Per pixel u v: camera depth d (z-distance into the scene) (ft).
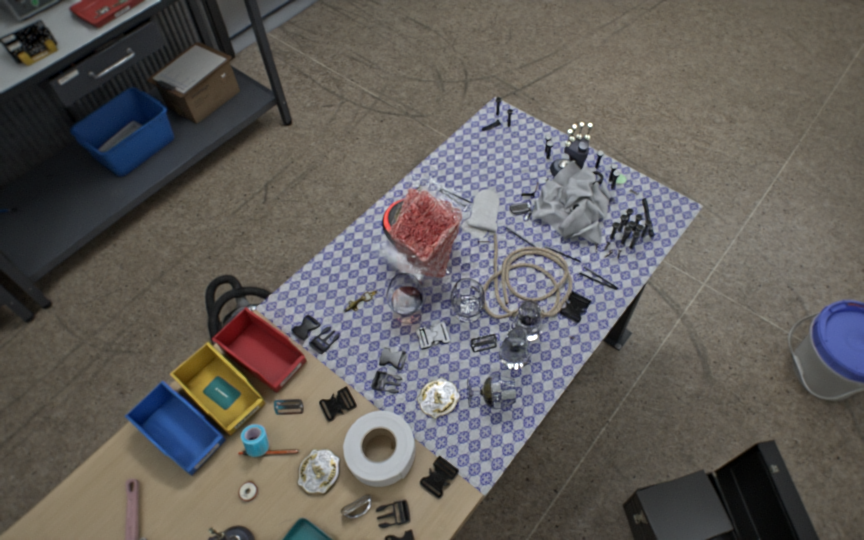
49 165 8.982
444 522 4.397
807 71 10.890
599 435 7.277
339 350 5.150
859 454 7.107
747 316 8.150
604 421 7.371
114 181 8.793
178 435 4.744
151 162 8.991
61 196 8.647
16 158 8.976
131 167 8.848
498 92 10.614
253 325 5.276
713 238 8.861
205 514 4.430
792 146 9.864
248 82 9.947
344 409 4.865
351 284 5.512
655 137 9.989
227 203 9.277
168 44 10.035
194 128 9.374
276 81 9.455
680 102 10.441
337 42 11.388
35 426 7.354
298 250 8.791
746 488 6.146
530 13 11.841
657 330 8.044
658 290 8.383
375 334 5.231
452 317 5.317
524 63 11.030
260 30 8.713
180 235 8.949
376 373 5.006
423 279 5.537
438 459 4.614
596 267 5.597
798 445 7.182
